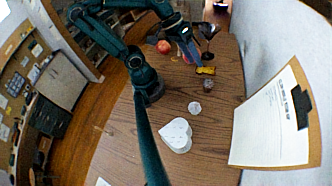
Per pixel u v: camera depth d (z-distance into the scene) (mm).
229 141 353
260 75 330
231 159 295
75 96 1540
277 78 197
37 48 918
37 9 487
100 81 1741
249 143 244
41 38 935
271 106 203
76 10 154
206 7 3034
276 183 113
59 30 834
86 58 1378
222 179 285
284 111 156
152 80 433
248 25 435
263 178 165
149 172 106
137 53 332
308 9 57
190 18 2068
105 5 190
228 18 2399
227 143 351
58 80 1189
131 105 509
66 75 1317
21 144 490
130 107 504
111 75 1824
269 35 249
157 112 469
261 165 165
